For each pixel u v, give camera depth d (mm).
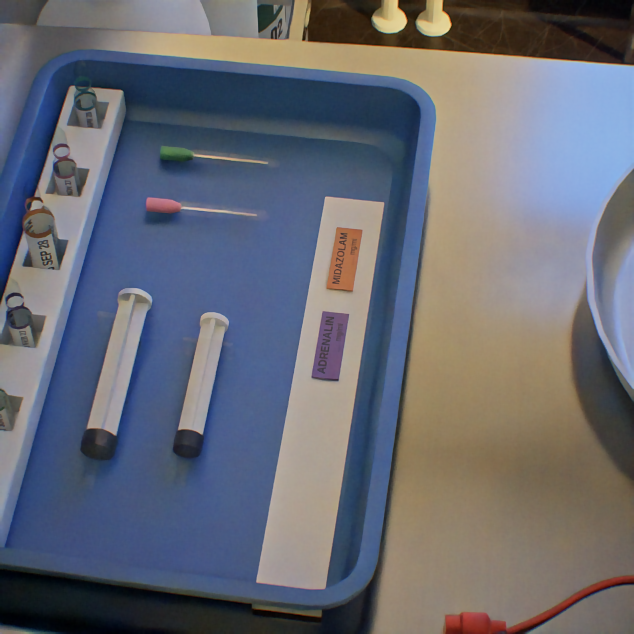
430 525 716
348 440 740
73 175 802
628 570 700
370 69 882
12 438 723
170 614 693
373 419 731
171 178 836
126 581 665
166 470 733
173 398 756
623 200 796
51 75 839
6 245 787
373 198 824
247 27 1352
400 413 751
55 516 720
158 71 843
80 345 775
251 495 724
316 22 2175
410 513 720
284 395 755
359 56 889
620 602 691
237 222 817
